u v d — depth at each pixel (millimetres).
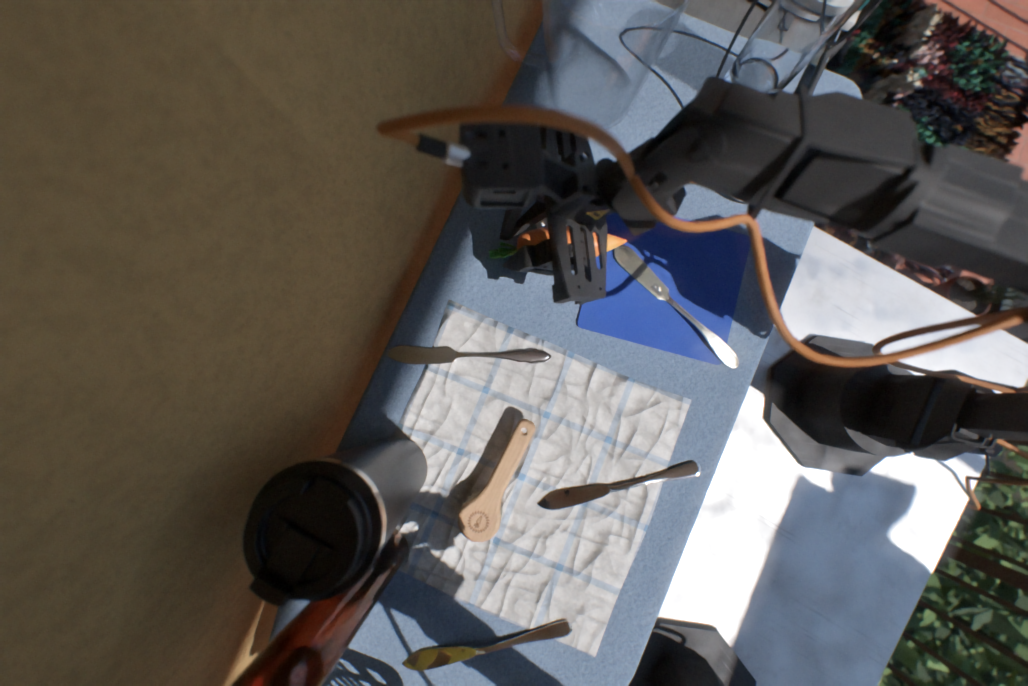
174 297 183
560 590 367
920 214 172
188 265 182
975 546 983
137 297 167
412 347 384
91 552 198
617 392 382
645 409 380
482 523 348
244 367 247
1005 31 1357
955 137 1311
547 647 363
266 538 223
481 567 369
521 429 356
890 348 562
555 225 266
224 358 228
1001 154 1300
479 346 386
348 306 337
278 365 279
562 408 381
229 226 194
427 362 383
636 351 386
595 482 375
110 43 125
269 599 213
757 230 203
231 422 258
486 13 349
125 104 135
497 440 379
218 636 368
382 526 233
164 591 266
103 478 187
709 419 380
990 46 1327
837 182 184
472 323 388
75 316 148
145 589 247
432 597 367
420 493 375
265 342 256
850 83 409
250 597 399
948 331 564
